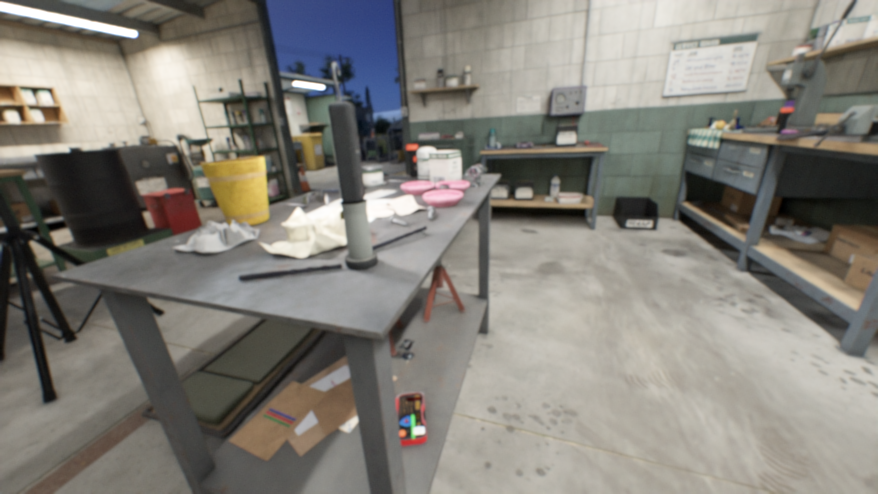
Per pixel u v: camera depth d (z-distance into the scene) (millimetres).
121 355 1701
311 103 9727
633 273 2255
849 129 1386
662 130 3146
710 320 1705
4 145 4219
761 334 1579
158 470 1095
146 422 1285
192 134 5438
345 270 561
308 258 625
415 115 3888
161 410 755
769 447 1053
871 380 1284
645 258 2476
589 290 2068
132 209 3242
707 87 2915
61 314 1655
